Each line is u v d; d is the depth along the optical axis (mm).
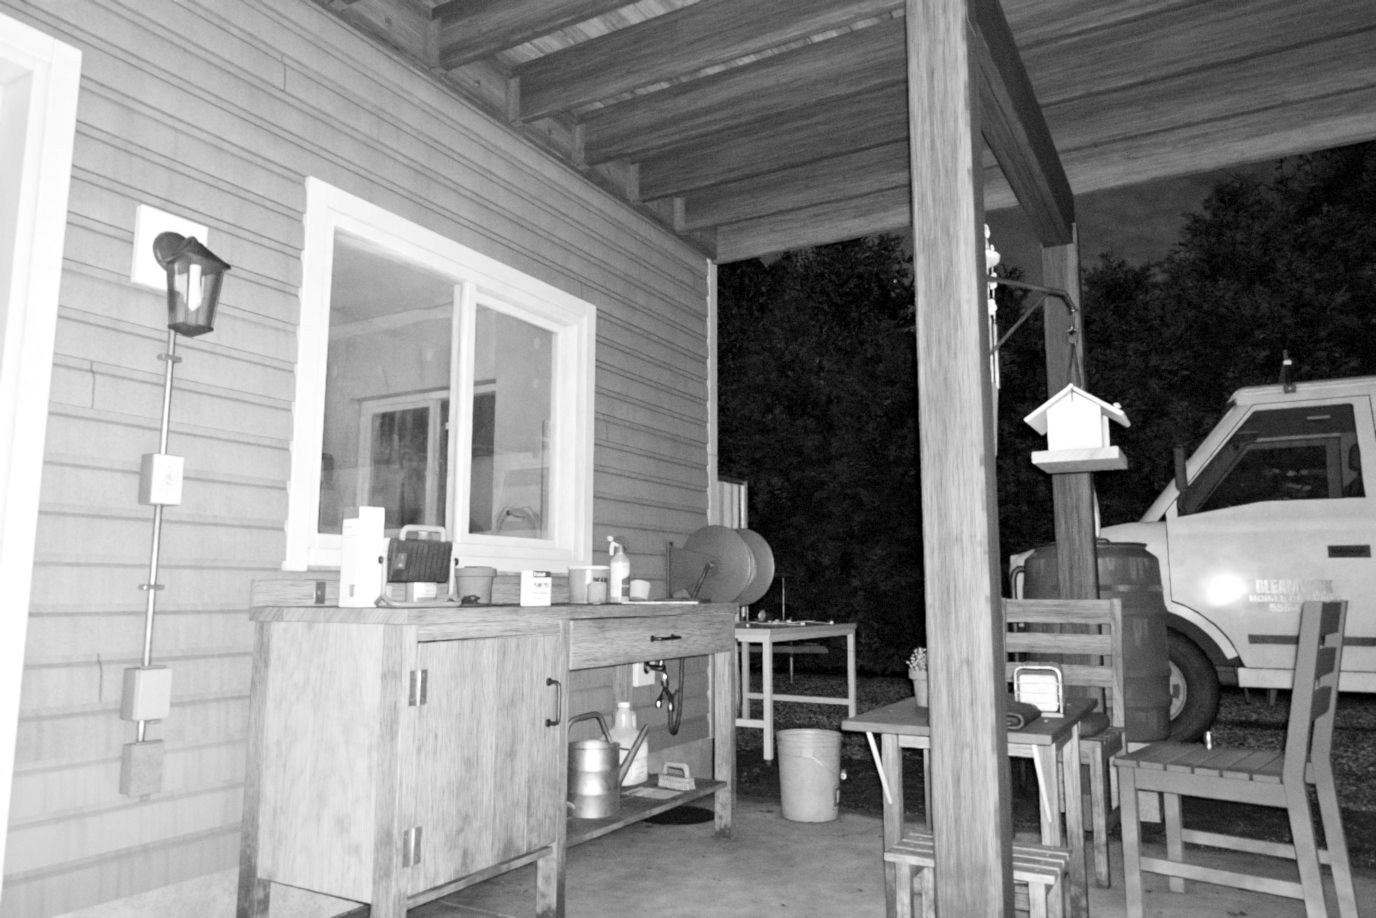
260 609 2391
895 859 2216
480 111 3427
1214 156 3769
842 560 11122
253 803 2328
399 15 3004
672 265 4556
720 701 3536
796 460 11159
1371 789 4432
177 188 2368
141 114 2309
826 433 11610
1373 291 8503
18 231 2044
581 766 2915
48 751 2024
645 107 3666
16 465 1996
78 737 2079
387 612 2170
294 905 2532
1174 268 10079
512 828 2419
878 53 3201
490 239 3407
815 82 3308
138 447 2237
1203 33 3079
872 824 3701
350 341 6000
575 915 2649
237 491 2458
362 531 2427
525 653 2510
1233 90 3383
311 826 2225
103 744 2123
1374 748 5591
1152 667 3851
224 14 2514
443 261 3196
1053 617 3523
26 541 2002
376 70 2972
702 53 3067
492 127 3452
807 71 3329
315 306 2701
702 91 3542
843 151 3675
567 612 2660
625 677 3754
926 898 2385
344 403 5957
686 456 4552
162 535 2275
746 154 3888
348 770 2187
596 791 2904
